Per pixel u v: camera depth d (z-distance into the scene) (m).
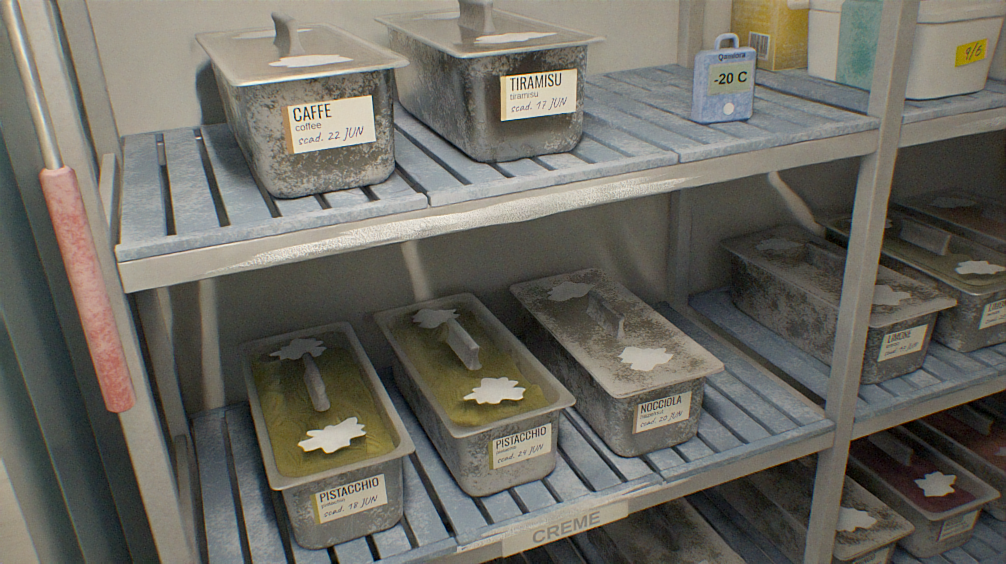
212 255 0.731
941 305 1.190
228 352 1.247
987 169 1.737
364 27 1.144
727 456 1.093
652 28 1.314
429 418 1.107
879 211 1.024
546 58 0.836
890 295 1.227
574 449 1.123
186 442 1.207
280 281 1.236
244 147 0.894
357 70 0.753
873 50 1.068
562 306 1.250
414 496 1.049
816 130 0.940
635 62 1.325
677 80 1.220
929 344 1.332
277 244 0.750
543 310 1.240
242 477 1.101
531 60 0.831
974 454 1.559
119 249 0.700
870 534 1.381
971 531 1.491
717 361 1.078
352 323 1.308
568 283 1.319
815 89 1.125
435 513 1.018
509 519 1.002
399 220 0.786
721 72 0.951
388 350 1.351
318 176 0.792
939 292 1.228
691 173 0.896
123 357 0.675
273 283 1.233
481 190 0.806
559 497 1.039
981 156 1.715
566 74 0.851
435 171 0.862
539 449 1.033
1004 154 1.739
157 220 0.762
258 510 1.039
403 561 0.947
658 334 1.157
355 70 0.753
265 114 0.749
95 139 1.032
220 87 0.980
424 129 1.025
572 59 0.847
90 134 1.064
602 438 1.120
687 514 1.445
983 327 1.277
